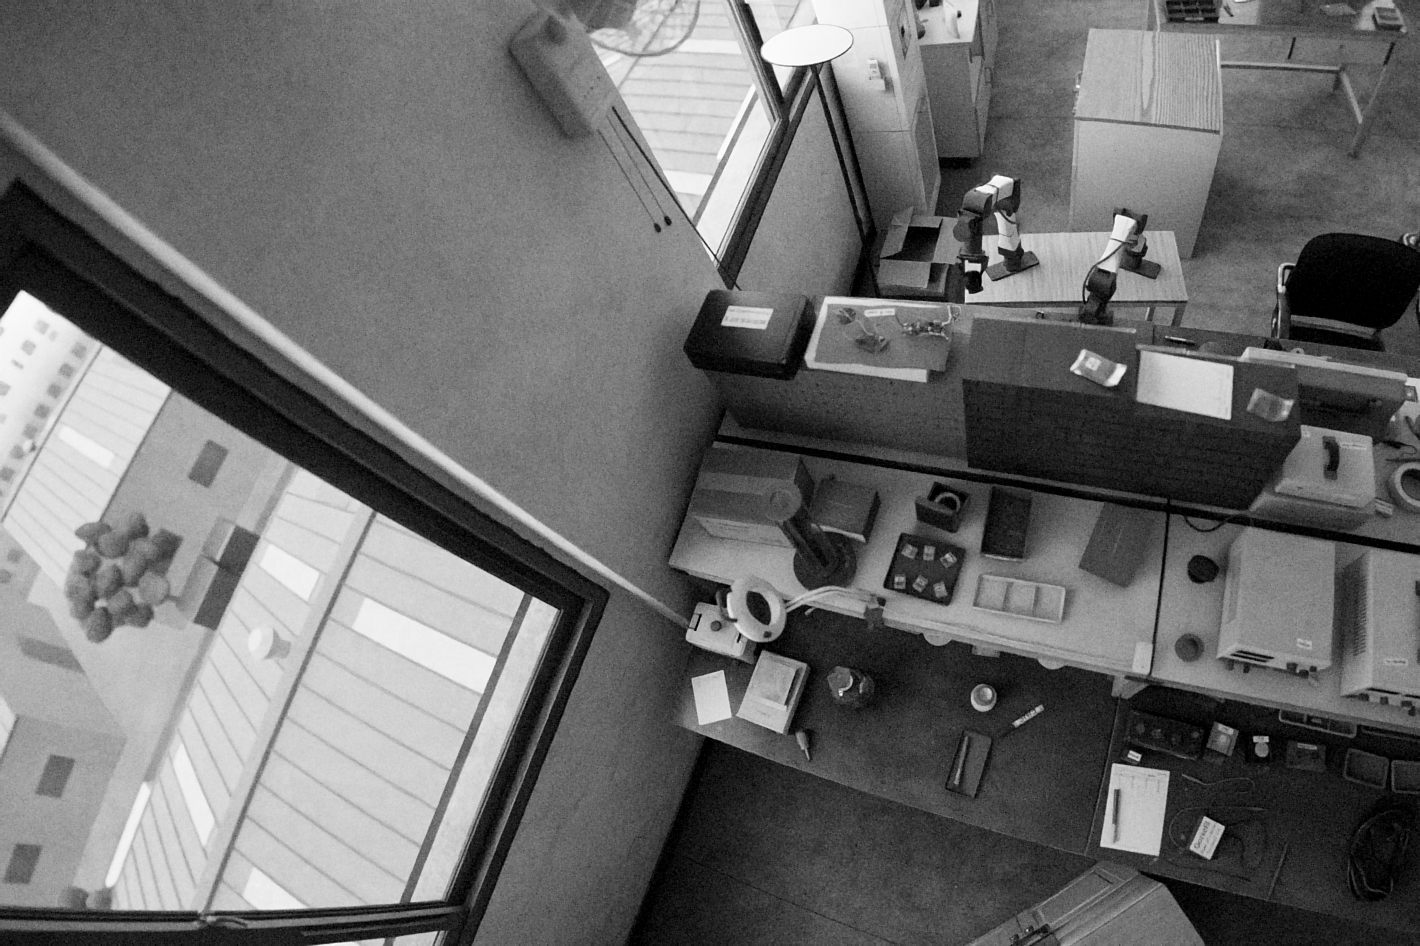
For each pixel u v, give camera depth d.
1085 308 1.781
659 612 2.109
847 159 3.085
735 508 1.647
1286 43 2.334
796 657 1.915
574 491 1.489
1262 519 1.251
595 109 1.230
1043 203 3.235
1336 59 2.215
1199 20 2.434
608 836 2.054
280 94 0.773
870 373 1.449
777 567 1.711
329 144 0.855
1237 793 1.261
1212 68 2.261
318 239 0.874
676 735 2.373
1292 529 1.230
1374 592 0.970
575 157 1.314
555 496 1.435
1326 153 2.622
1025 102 3.627
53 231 0.641
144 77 0.618
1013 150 3.487
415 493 1.239
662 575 1.885
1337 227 2.448
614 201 1.449
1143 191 2.573
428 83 0.976
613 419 1.576
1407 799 1.062
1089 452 1.342
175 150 0.673
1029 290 2.186
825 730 1.780
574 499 1.493
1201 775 1.319
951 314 1.397
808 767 1.748
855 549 1.647
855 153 3.182
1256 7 2.335
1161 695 1.449
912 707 1.713
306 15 0.772
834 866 2.247
